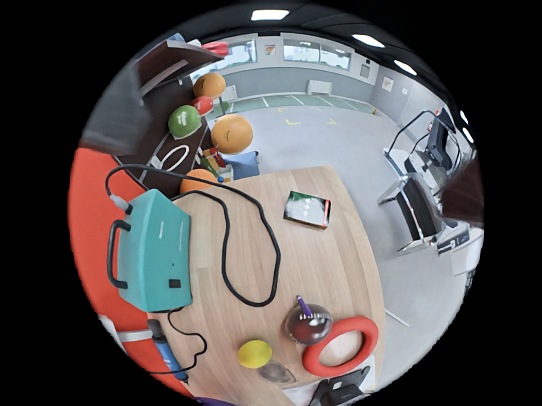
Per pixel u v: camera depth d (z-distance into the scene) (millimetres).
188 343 122
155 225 142
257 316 172
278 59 2034
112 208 137
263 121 2174
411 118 1837
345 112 2547
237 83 2604
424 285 655
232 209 271
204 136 884
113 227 76
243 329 158
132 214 128
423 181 534
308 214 238
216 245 235
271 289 191
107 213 116
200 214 268
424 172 1053
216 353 121
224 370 94
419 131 1769
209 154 851
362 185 1384
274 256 223
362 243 223
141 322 97
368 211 1219
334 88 3045
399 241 1018
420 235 613
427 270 739
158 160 365
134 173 237
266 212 264
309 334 105
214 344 134
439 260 716
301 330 111
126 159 189
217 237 243
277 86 2967
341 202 268
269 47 1582
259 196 283
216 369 92
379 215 1188
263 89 3001
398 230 1080
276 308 179
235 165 1334
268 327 161
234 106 2850
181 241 204
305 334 106
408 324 461
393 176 1463
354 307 165
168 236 170
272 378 90
